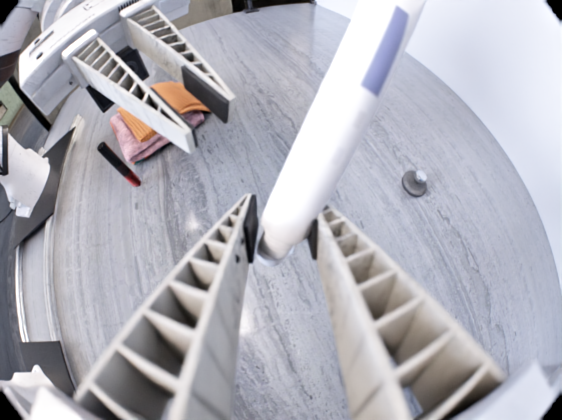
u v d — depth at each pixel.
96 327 0.212
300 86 0.389
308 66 0.424
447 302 0.215
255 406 0.179
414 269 0.239
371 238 0.260
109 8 0.057
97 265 0.254
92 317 0.218
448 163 0.304
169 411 0.167
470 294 0.213
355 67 0.050
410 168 0.301
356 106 0.055
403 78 0.411
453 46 0.320
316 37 0.505
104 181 0.321
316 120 0.060
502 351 0.158
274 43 0.489
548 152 0.183
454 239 0.249
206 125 0.354
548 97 0.130
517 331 0.163
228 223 0.078
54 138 0.433
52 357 0.150
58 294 0.228
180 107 0.323
